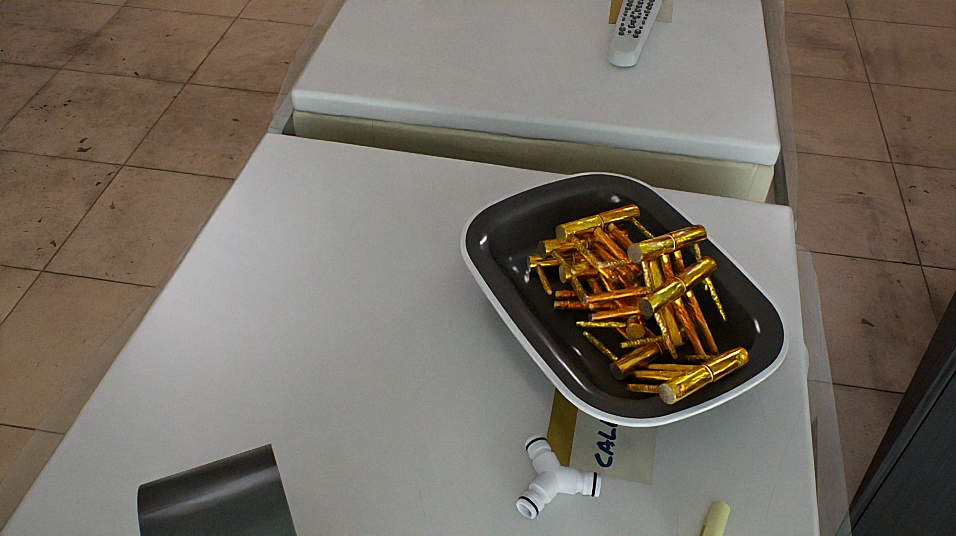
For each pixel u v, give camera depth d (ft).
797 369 2.297
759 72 3.336
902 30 9.212
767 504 2.005
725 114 3.126
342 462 2.071
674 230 2.500
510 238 2.544
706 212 2.756
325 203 2.762
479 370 2.279
